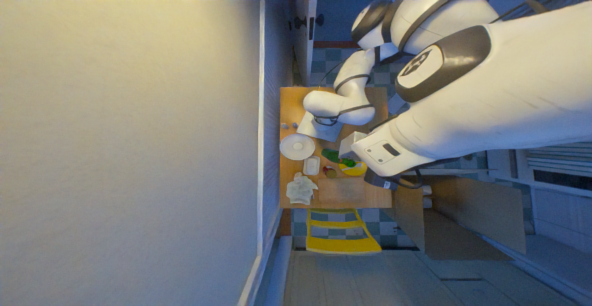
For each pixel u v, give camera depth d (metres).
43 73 0.082
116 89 0.114
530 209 1.451
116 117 0.114
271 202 0.621
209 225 0.224
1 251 0.070
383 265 1.163
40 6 0.081
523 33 0.074
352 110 0.333
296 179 0.624
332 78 1.528
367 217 1.440
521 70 0.065
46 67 0.083
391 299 0.920
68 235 0.090
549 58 0.058
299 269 1.135
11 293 0.073
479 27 0.098
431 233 0.674
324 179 0.708
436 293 0.955
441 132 0.101
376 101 0.751
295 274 1.088
